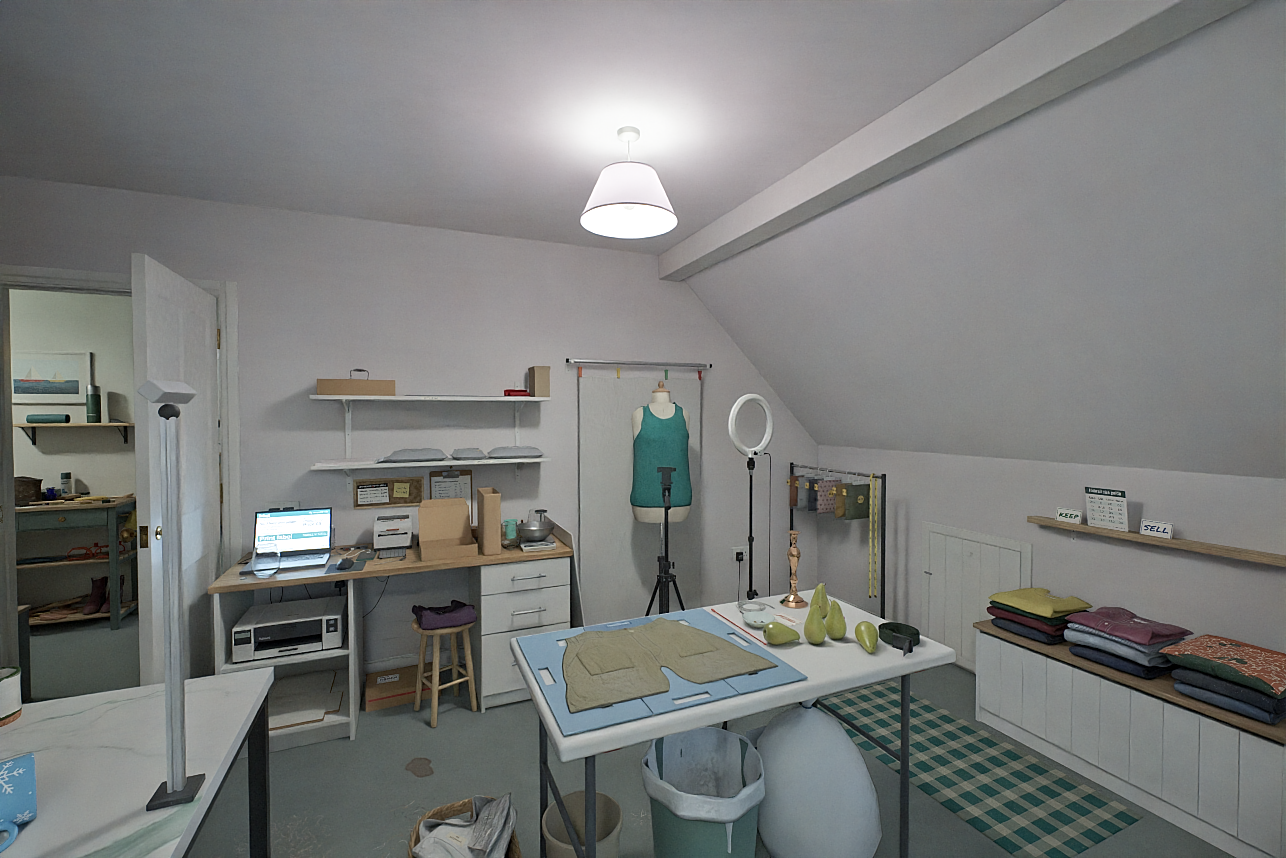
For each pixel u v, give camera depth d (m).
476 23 1.472
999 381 2.513
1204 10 1.211
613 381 3.432
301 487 2.857
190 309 2.377
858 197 2.289
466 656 2.654
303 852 1.810
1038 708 2.327
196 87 1.758
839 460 3.974
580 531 3.366
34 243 2.438
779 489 4.050
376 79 1.717
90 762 0.990
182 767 0.901
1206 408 1.961
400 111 1.899
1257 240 1.517
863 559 3.775
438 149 2.172
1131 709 2.028
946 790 2.097
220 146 2.144
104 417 3.939
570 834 1.397
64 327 3.846
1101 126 1.563
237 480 2.732
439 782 2.153
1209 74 1.344
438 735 2.468
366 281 2.958
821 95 1.809
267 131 2.032
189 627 2.324
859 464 3.799
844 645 1.657
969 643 3.055
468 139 2.094
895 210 2.216
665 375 3.568
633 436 3.194
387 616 3.029
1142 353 1.969
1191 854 1.795
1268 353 1.702
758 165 2.318
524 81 1.729
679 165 2.317
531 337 3.312
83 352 3.869
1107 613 2.217
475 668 2.870
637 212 2.183
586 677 1.436
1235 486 2.077
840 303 2.843
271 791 2.104
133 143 2.119
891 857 1.785
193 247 2.661
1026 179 1.800
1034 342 2.236
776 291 3.128
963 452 3.070
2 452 2.443
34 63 1.636
